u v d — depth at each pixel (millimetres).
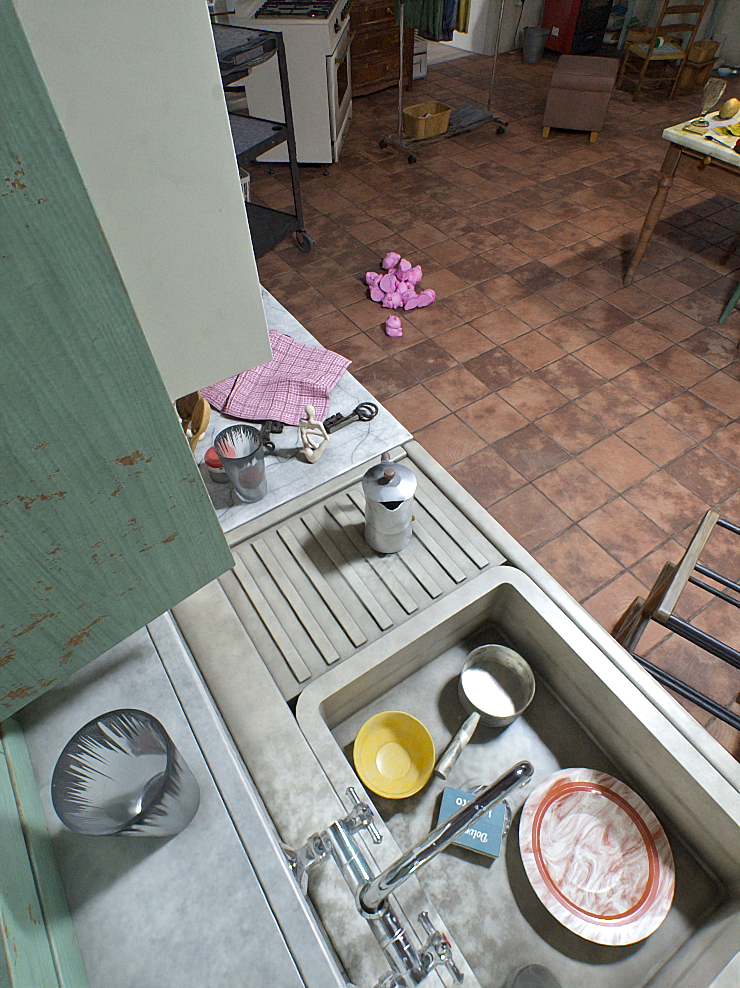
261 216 3305
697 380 2618
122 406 377
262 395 1282
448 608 953
